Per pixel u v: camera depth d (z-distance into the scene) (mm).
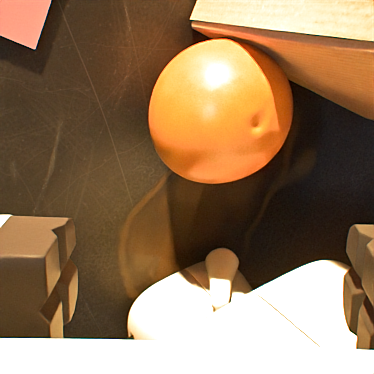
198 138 186
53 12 200
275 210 266
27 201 214
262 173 257
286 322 174
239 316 182
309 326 171
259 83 185
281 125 193
